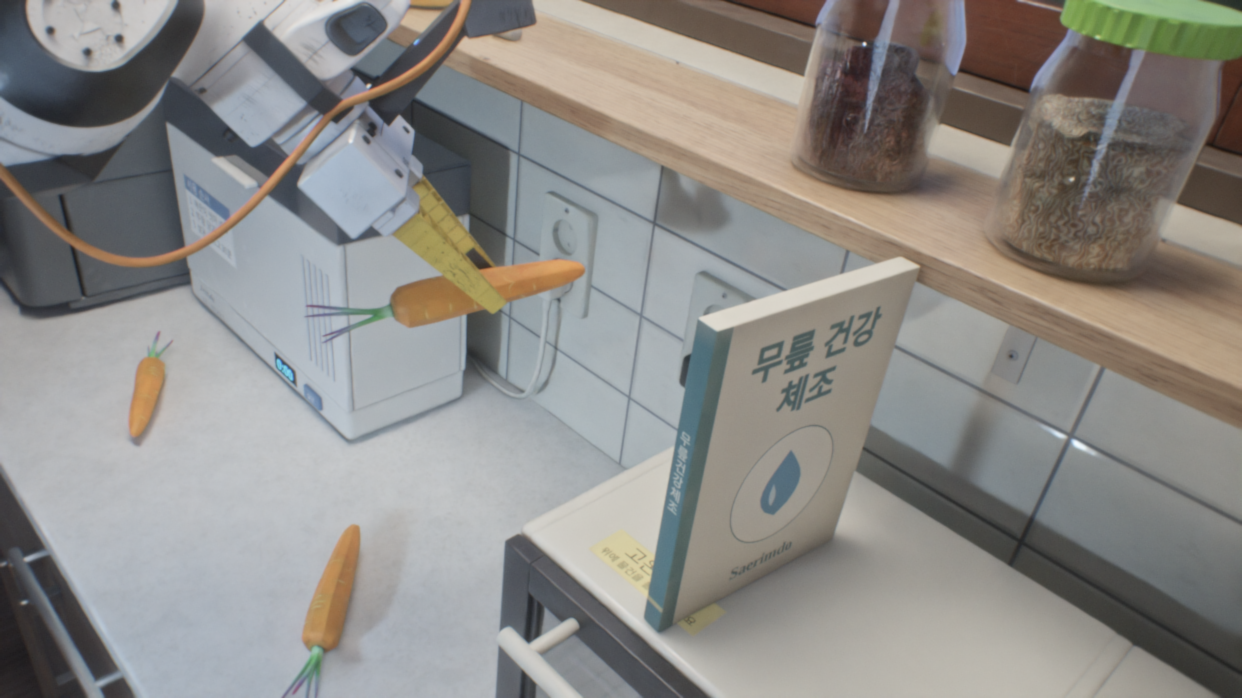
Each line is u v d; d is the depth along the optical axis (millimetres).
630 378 960
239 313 1104
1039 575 688
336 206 530
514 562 588
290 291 973
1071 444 638
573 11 902
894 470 753
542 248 984
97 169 500
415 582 842
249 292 1059
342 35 518
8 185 466
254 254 1013
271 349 1064
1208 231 575
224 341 1136
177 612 784
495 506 939
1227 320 474
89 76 436
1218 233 574
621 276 920
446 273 600
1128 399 601
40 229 1069
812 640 542
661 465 665
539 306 1035
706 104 695
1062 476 650
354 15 514
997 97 679
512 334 1092
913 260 514
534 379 1030
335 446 991
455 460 993
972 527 717
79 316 1148
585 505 620
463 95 1015
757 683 511
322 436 1003
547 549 583
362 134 537
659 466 664
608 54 787
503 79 723
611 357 971
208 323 1166
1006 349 648
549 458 1014
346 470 960
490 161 1017
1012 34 693
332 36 516
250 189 966
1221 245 557
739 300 805
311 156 553
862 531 628
